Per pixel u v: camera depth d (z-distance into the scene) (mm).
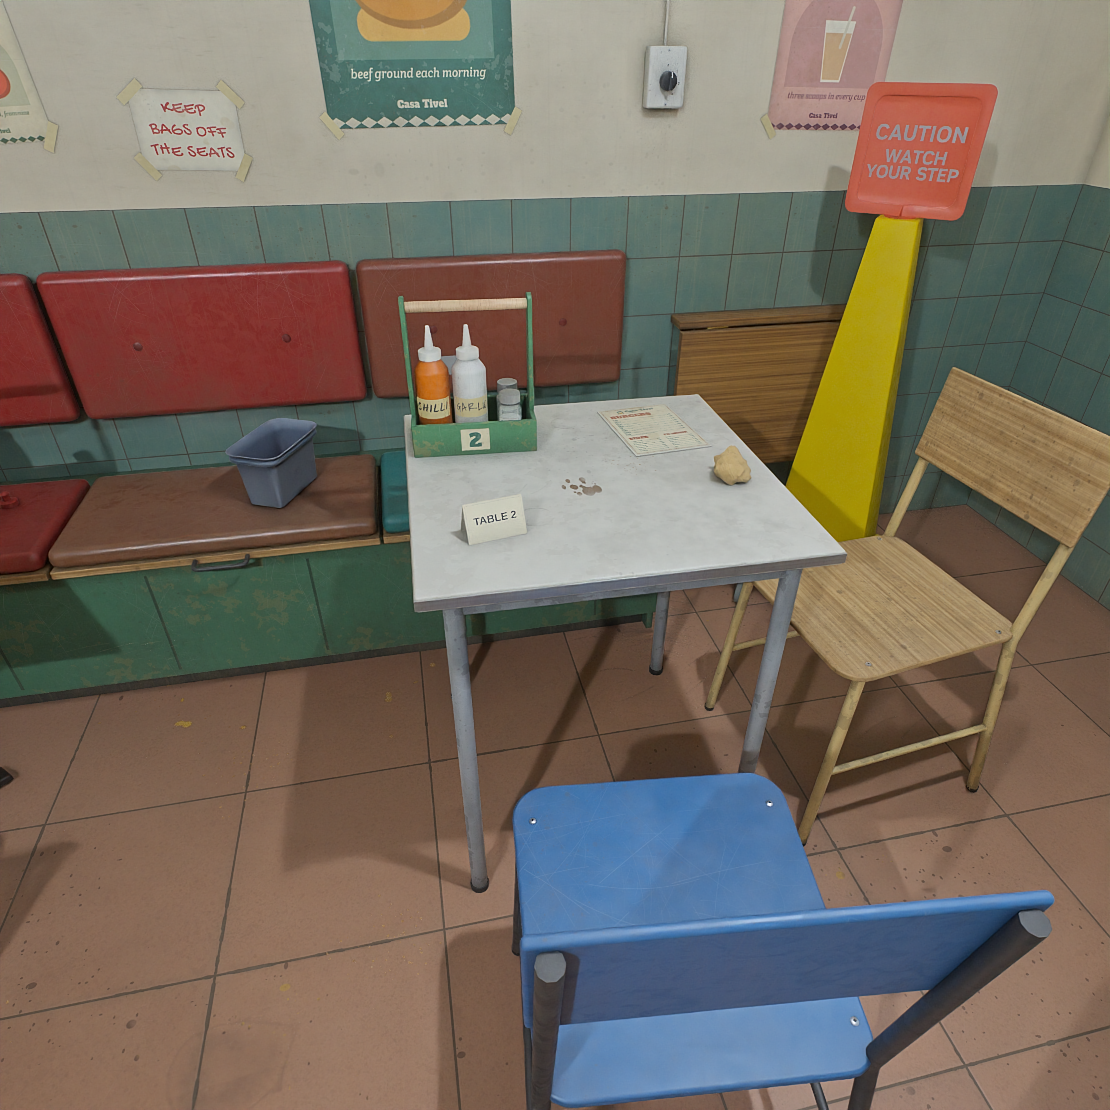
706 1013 818
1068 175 2065
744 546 1071
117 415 1829
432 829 1533
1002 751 1717
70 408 1799
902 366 2297
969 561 2373
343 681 1897
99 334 1718
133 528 1628
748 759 1356
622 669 1941
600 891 937
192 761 1677
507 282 1849
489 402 1392
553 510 1154
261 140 1622
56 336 1750
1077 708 1833
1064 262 2177
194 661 1796
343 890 1419
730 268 2007
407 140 1681
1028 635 2067
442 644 1996
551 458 1305
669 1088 758
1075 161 2047
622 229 1890
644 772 1660
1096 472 1209
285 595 1747
